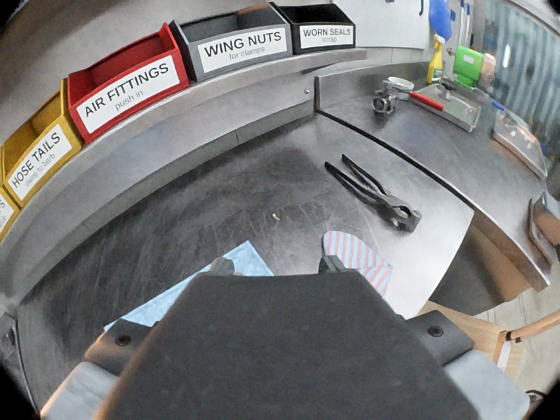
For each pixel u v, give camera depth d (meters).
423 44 0.657
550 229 0.156
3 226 0.067
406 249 0.254
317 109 0.554
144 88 0.152
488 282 0.296
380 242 0.268
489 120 0.519
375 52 0.549
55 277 0.240
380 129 0.458
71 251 0.290
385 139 0.429
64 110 0.106
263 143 0.451
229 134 0.453
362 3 0.376
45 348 0.113
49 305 0.190
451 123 0.482
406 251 0.252
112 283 0.247
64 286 0.230
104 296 0.230
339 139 0.438
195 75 0.181
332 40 0.243
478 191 0.301
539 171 0.285
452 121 0.481
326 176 0.364
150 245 0.297
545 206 0.170
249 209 0.330
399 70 0.655
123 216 0.347
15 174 0.075
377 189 0.332
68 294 0.220
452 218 0.273
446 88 0.581
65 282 0.237
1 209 0.062
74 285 0.236
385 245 0.264
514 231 0.223
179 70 0.164
